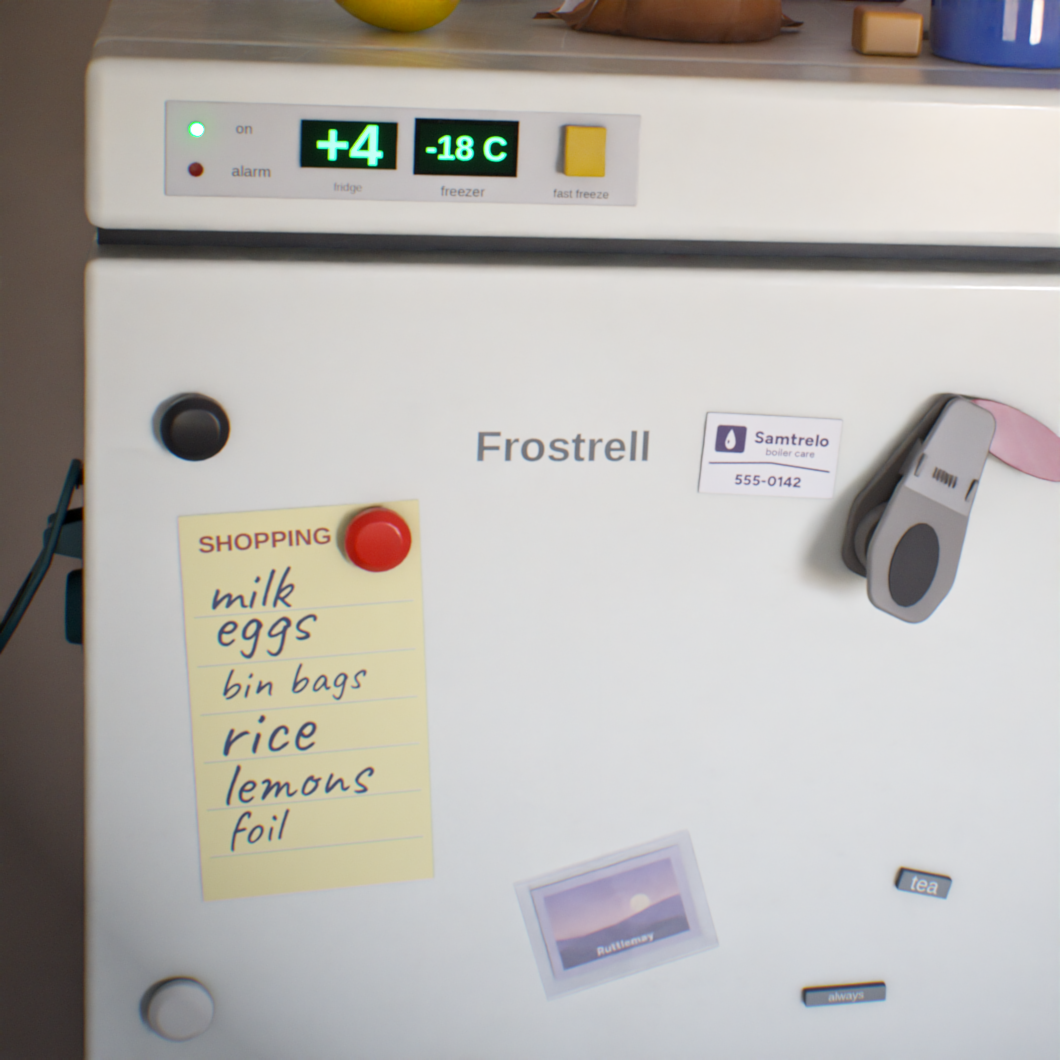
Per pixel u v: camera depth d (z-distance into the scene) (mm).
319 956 1007
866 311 989
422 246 974
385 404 955
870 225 980
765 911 1046
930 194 982
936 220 985
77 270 1560
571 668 999
